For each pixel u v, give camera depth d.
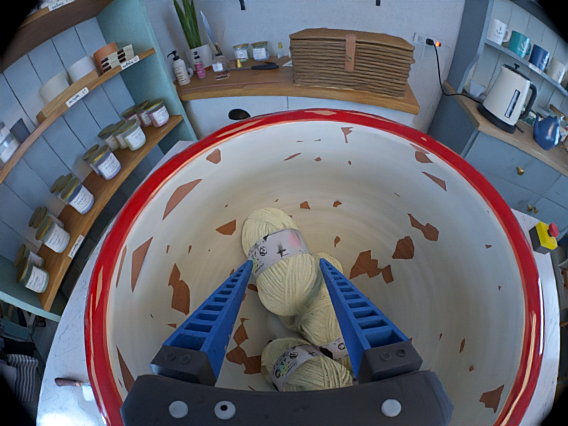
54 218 0.374
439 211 0.143
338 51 0.433
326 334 0.178
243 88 0.594
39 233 0.287
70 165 0.479
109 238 0.100
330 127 0.157
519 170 0.451
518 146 0.402
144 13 0.344
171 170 0.133
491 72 0.502
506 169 0.503
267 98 0.621
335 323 0.183
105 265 0.090
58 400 0.150
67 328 0.276
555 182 0.379
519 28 0.246
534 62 0.264
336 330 0.181
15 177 0.262
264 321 0.281
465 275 0.121
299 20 0.696
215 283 0.226
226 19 0.741
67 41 0.265
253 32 0.793
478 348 0.078
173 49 0.780
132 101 0.673
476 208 0.104
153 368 0.054
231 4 0.664
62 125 0.400
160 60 0.501
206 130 0.825
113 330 0.075
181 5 0.660
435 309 0.159
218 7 0.682
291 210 0.261
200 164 0.147
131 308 0.097
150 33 0.409
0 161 0.192
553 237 0.238
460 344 0.102
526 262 0.065
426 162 0.132
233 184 0.187
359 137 0.157
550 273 0.235
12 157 0.165
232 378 0.168
